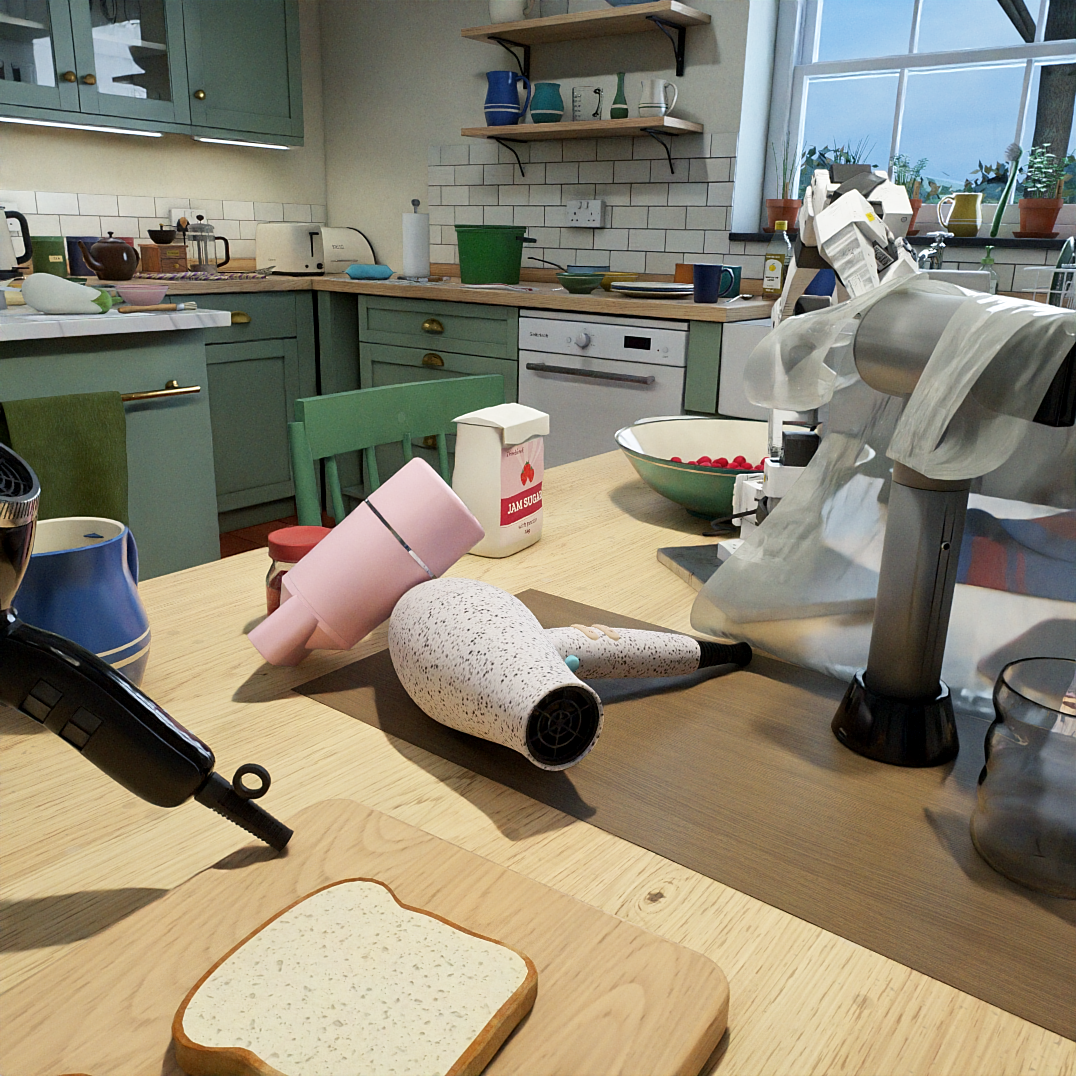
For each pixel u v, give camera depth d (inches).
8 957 17.20
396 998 14.65
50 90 119.25
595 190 137.13
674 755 24.38
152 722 17.90
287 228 144.05
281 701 26.74
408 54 152.62
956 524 23.07
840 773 23.74
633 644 27.01
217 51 135.76
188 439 85.27
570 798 22.41
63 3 118.45
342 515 51.28
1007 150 106.51
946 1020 16.31
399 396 53.55
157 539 84.80
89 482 75.46
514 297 119.64
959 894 19.43
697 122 126.04
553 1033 14.74
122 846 20.34
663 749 24.66
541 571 37.55
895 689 24.35
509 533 38.67
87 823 21.09
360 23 157.24
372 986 14.87
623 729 25.61
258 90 141.97
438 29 148.03
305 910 16.51
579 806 22.11
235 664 28.93
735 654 29.05
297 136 148.38
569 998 15.42
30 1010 14.93
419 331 132.14
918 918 18.71
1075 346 19.23
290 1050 13.69
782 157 128.12
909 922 18.59
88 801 21.90
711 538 42.20
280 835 18.65
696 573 36.18
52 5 117.52
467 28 132.78
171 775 17.83
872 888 19.55
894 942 18.05
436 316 129.65
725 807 22.21
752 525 37.55
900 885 19.66
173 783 17.86
